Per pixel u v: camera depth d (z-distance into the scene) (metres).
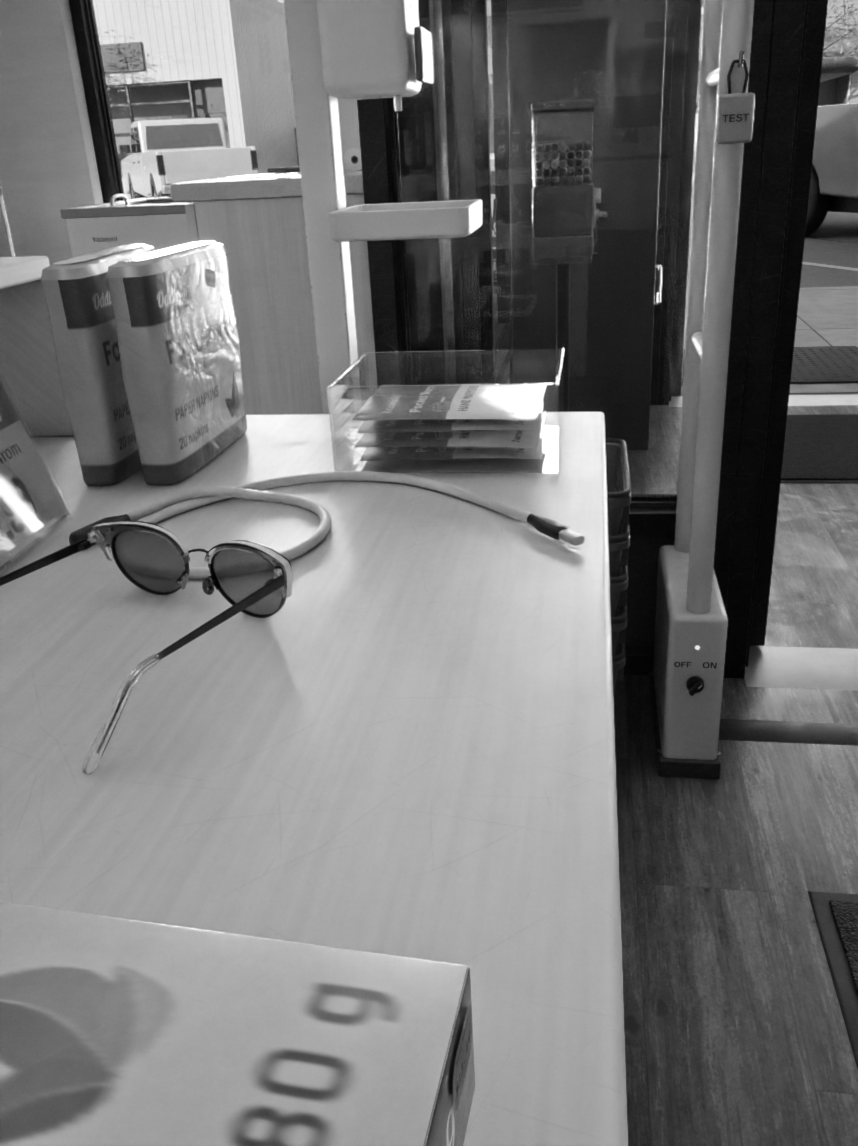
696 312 1.578
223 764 0.400
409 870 0.336
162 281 0.702
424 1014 0.191
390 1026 0.189
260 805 0.374
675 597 1.577
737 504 1.775
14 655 0.499
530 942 0.303
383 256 1.692
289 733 0.419
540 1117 0.249
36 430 0.897
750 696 1.853
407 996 0.196
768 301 1.628
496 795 0.372
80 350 0.707
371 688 0.451
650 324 3.164
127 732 0.426
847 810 1.531
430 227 1.015
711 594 1.581
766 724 1.757
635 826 1.520
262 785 0.386
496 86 3.177
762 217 1.578
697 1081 1.107
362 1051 0.184
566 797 0.369
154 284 0.693
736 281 1.623
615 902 0.318
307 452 0.811
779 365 1.779
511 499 0.680
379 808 0.368
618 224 3.057
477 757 0.396
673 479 3.038
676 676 1.560
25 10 3.580
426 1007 0.193
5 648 0.507
